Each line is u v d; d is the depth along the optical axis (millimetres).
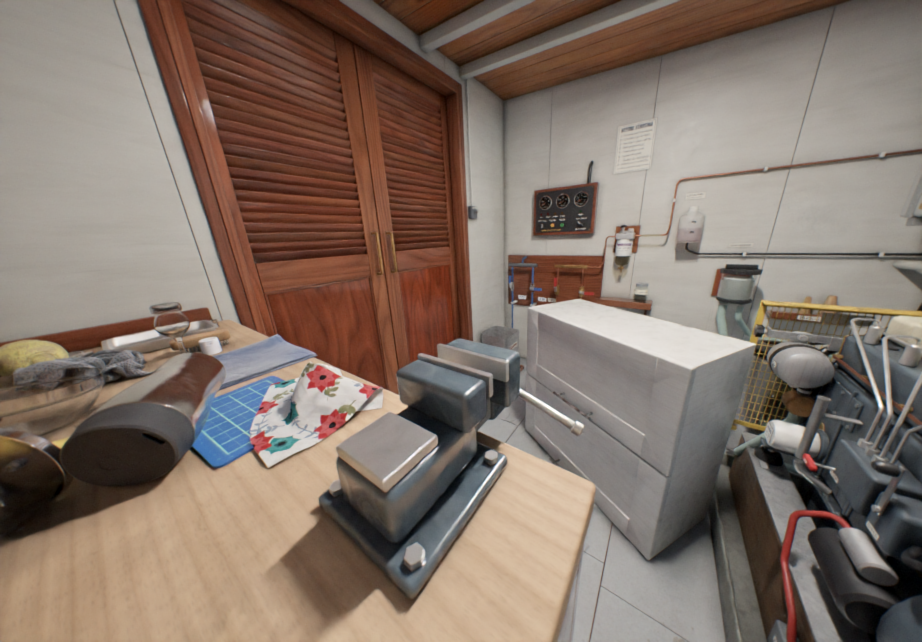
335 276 1246
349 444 212
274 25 952
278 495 251
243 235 956
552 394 1309
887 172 1191
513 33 1327
